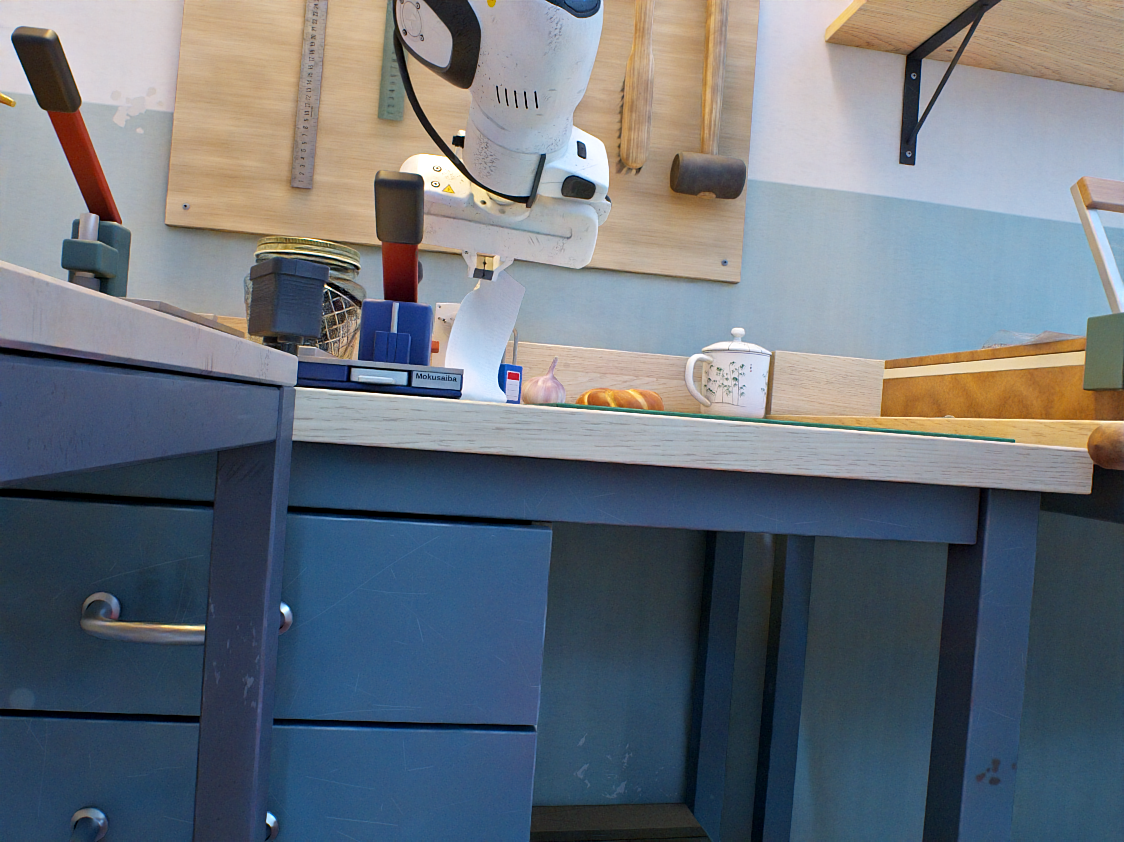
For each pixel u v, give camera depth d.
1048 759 1.165
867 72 1.110
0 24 0.951
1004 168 1.142
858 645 1.119
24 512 0.430
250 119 0.980
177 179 0.969
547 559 0.472
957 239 1.133
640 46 0.988
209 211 0.975
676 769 1.084
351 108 0.997
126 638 0.398
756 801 1.065
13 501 0.430
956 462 0.484
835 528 0.503
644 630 1.075
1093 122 1.162
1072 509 0.572
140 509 0.439
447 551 0.463
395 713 0.460
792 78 1.095
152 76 0.977
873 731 1.125
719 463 0.463
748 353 0.942
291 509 0.893
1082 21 0.984
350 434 0.433
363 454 0.461
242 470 0.368
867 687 1.122
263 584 0.370
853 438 0.474
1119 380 0.603
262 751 0.379
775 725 1.036
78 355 0.174
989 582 0.510
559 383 0.941
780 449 0.468
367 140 1.001
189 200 0.972
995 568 0.511
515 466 0.474
